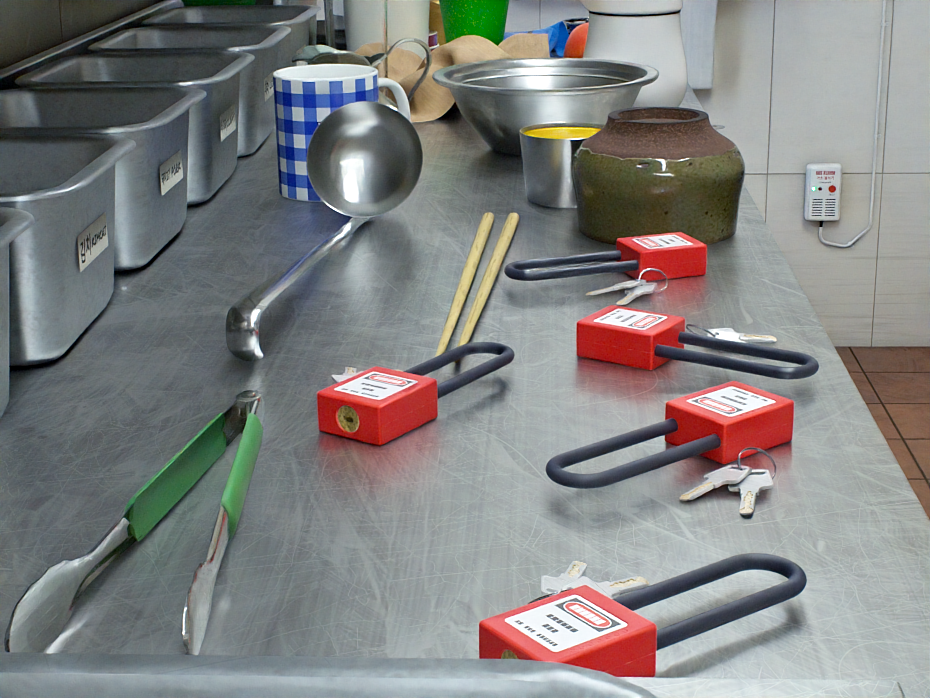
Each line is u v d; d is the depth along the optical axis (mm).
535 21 3413
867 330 3581
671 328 836
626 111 1115
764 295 958
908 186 3476
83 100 1136
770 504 660
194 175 1202
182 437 746
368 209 1175
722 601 577
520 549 622
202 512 662
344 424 739
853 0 3362
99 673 306
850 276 3545
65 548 631
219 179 1247
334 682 302
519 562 611
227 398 797
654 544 625
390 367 840
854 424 747
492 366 803
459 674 303
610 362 839
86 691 305
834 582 590
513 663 306
